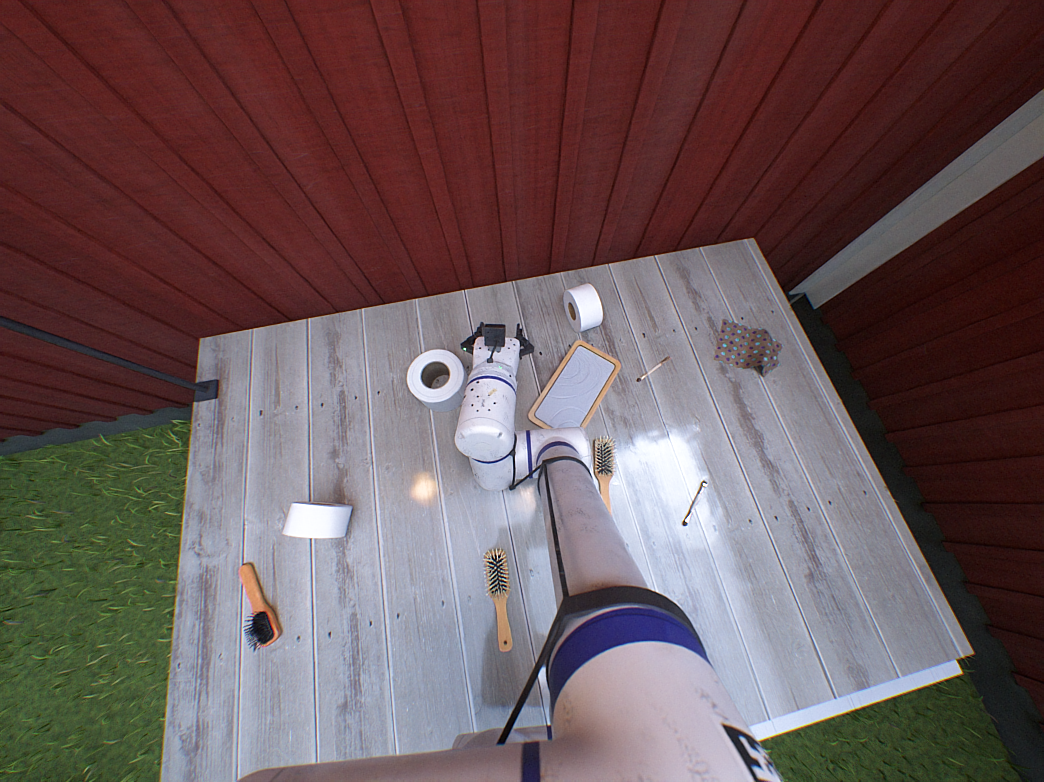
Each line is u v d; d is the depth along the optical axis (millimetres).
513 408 606
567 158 809
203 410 958
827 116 865
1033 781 1305
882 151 1000
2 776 1268
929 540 1506
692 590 834
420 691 760
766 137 887
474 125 708
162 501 1613
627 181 909
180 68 524
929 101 870
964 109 917
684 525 875
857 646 801
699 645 220
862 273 1548
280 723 737
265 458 919
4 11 437
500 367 639
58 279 819
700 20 619
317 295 1068
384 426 952
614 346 1044
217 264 890
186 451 1694
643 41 632
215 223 787
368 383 992
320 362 1011
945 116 939
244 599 812
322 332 1043
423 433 948
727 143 879
